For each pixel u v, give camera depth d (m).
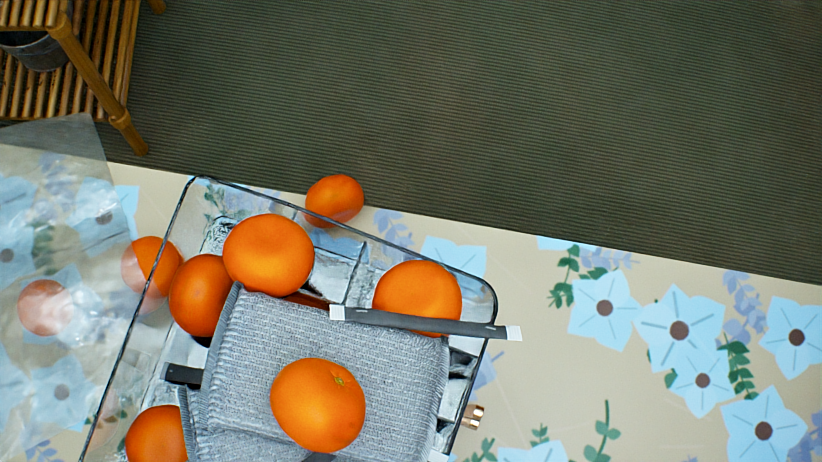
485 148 1.811
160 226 1.040
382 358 0.625
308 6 1.872
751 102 1.837
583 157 1.809
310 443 0.563
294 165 1.802
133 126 1.723
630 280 1.030
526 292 1.027
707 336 1.017
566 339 1.016
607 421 0.998
